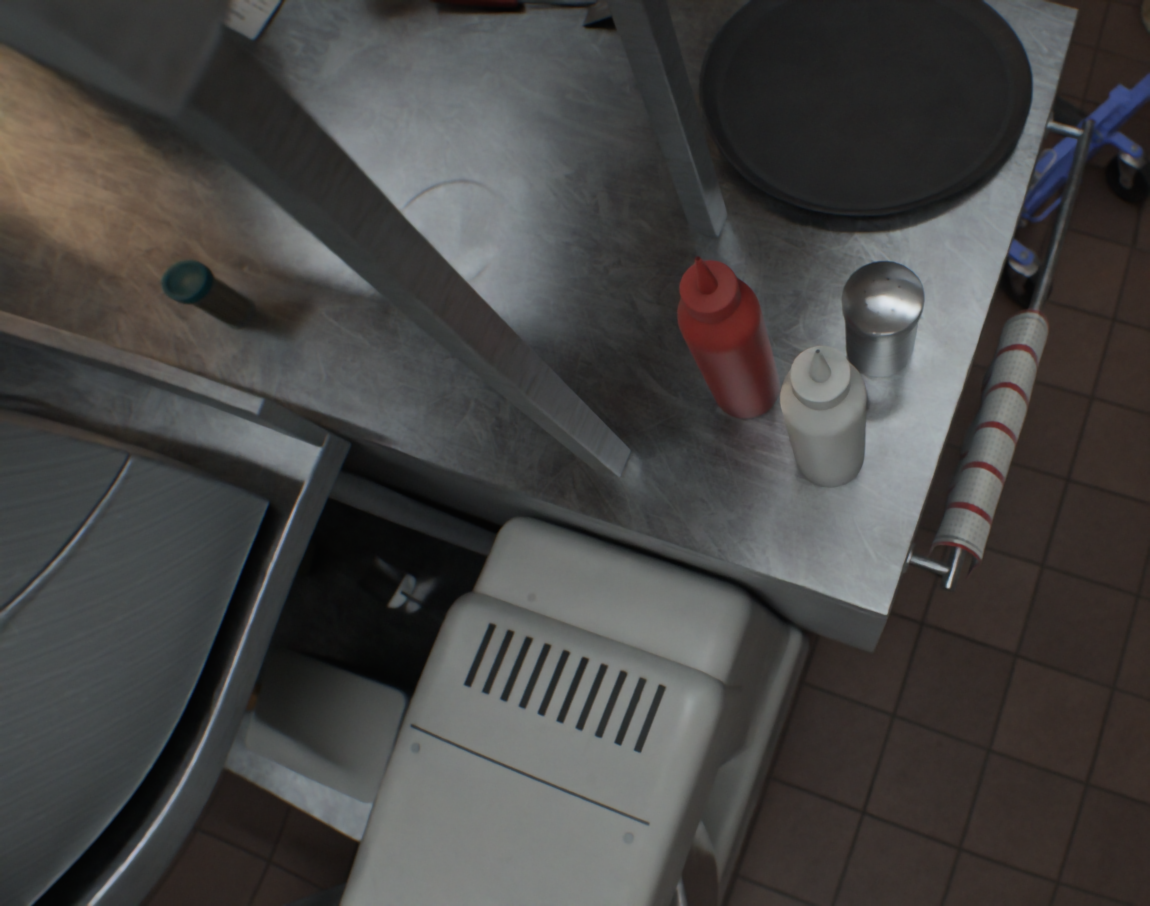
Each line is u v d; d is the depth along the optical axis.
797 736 1.506
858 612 0.712
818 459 0.599
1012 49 0.763
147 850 0.666
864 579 0.663
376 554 1.447
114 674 0.599
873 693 1.513
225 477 0.739
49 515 0.526
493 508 1.061
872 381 0.704
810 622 1.144
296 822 1.544
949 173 0.741
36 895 0.637
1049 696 1.486
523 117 0.807
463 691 0.770
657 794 0.735
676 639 0.785
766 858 1.461
